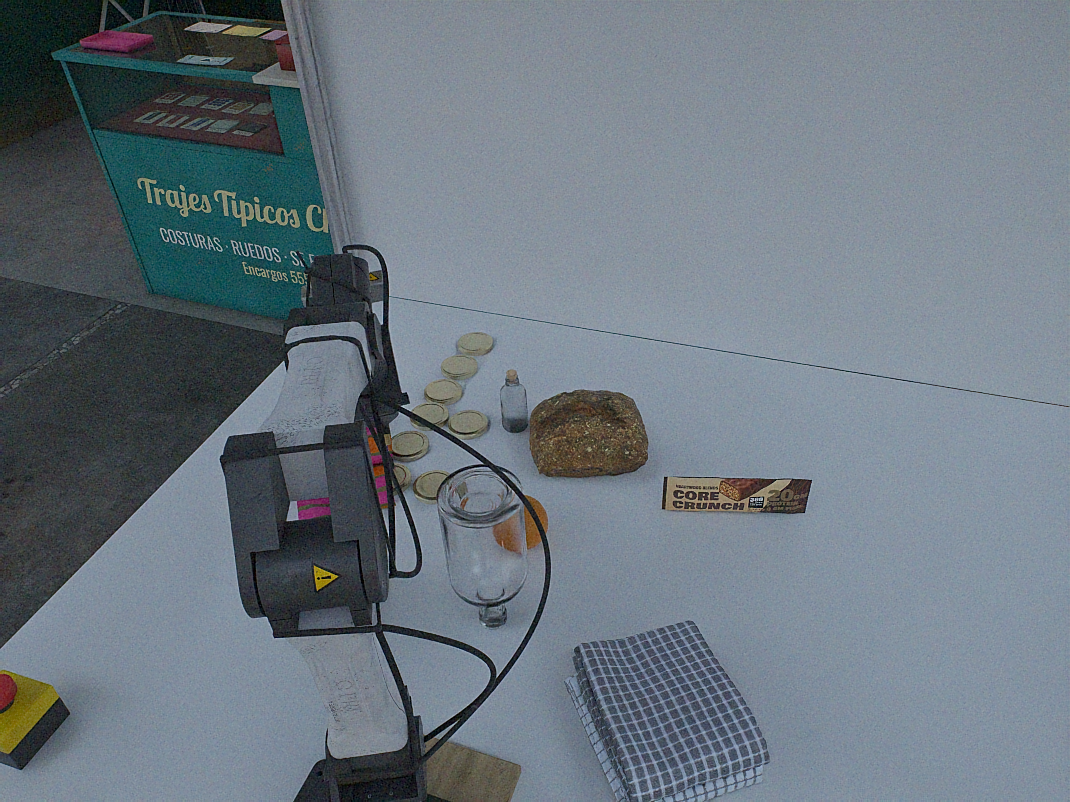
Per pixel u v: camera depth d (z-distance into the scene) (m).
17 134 4.454
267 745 0.920
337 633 0.598
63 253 3.513
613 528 1.140
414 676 0.977
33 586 2.163
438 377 1.414
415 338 1.504
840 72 1.124
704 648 0.920
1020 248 1.183
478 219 1.446
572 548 1.116
